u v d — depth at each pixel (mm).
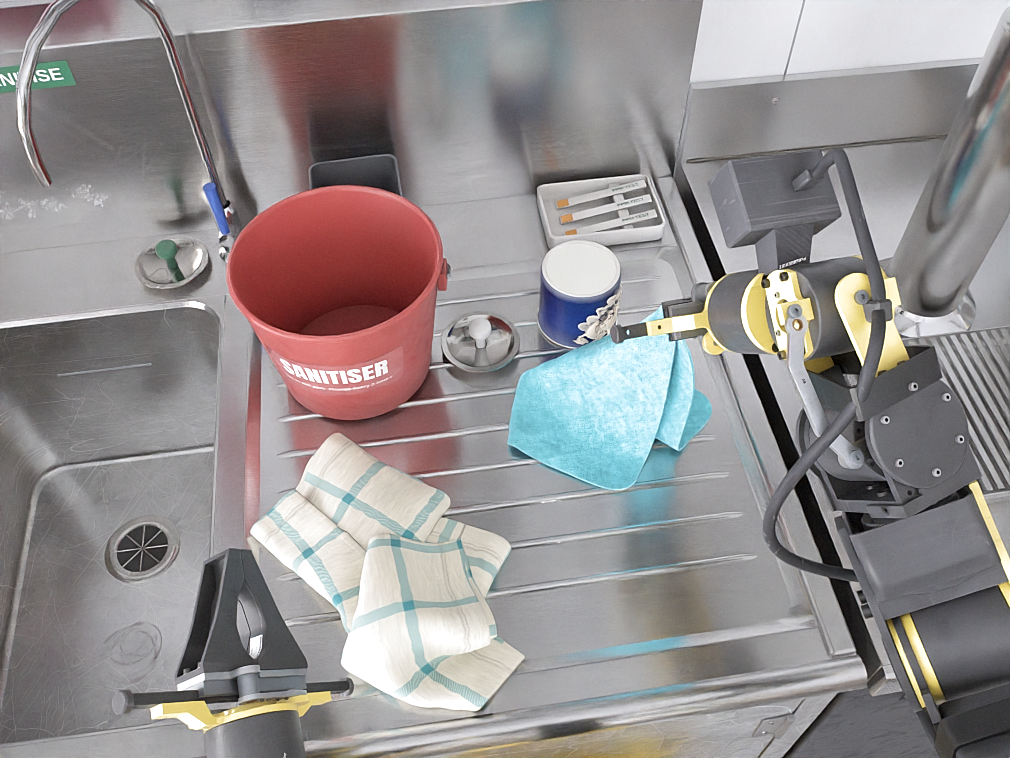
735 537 777
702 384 875
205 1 815
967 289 931
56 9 650
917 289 875
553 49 887
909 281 877
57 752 666
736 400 853
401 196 823
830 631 713
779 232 553
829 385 515
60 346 955
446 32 855
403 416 855
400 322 746
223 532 776
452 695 678
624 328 622
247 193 969
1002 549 518
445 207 1017
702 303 645
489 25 856
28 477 1074
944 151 787
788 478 520
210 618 575
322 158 948
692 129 1025
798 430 567
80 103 854
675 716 683
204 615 573
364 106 906
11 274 961
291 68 860
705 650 711
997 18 981
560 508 795
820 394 535
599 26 874
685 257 962
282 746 528
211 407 1067
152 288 947
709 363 889
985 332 875
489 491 806
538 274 963
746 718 768
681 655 709
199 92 865
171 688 944
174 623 987
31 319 923
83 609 997
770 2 926
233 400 860
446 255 972
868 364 481
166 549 1041
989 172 754
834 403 517
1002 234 988
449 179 995
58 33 805
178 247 977
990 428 808
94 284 951
